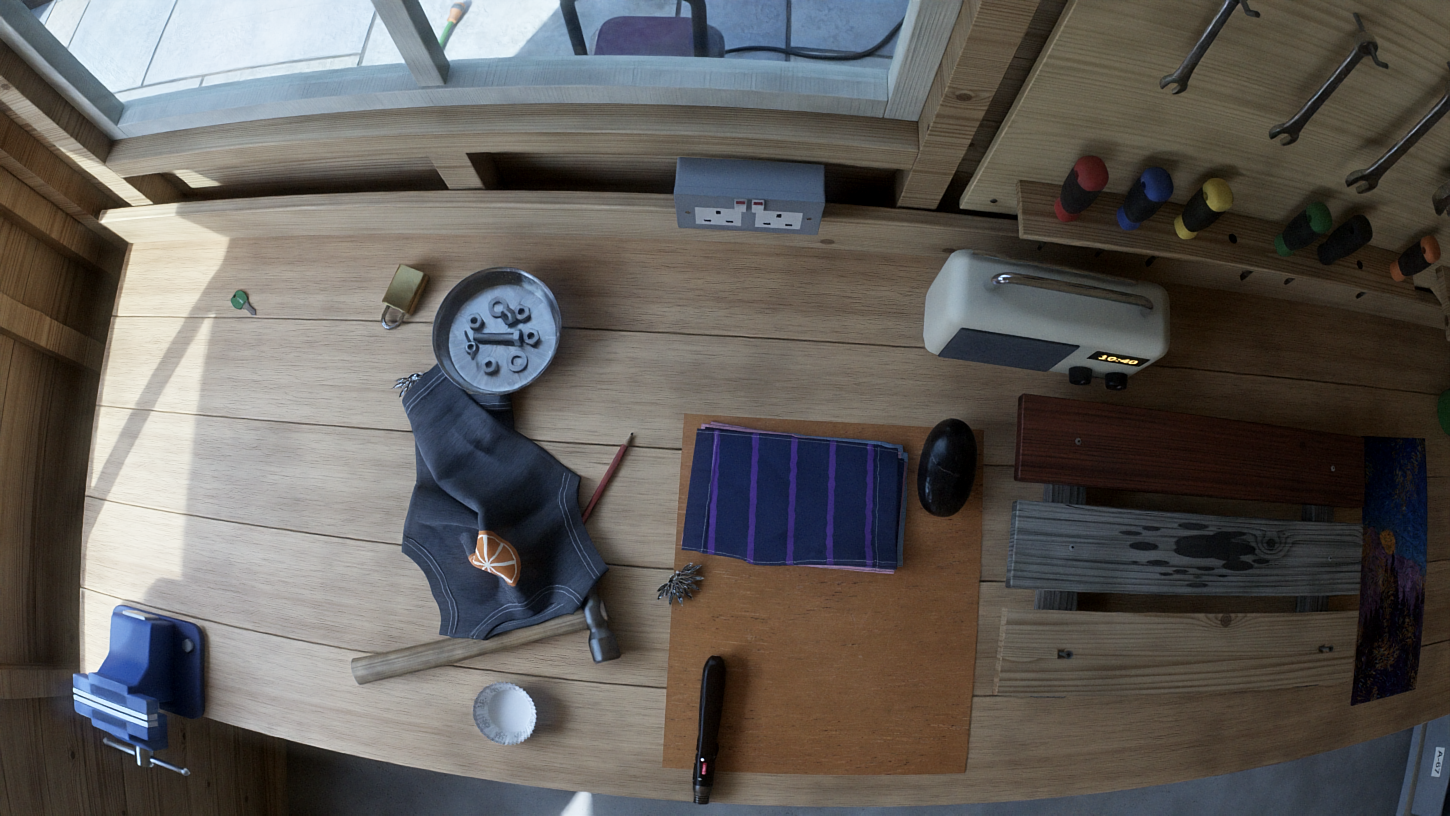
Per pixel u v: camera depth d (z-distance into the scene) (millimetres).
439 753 918
